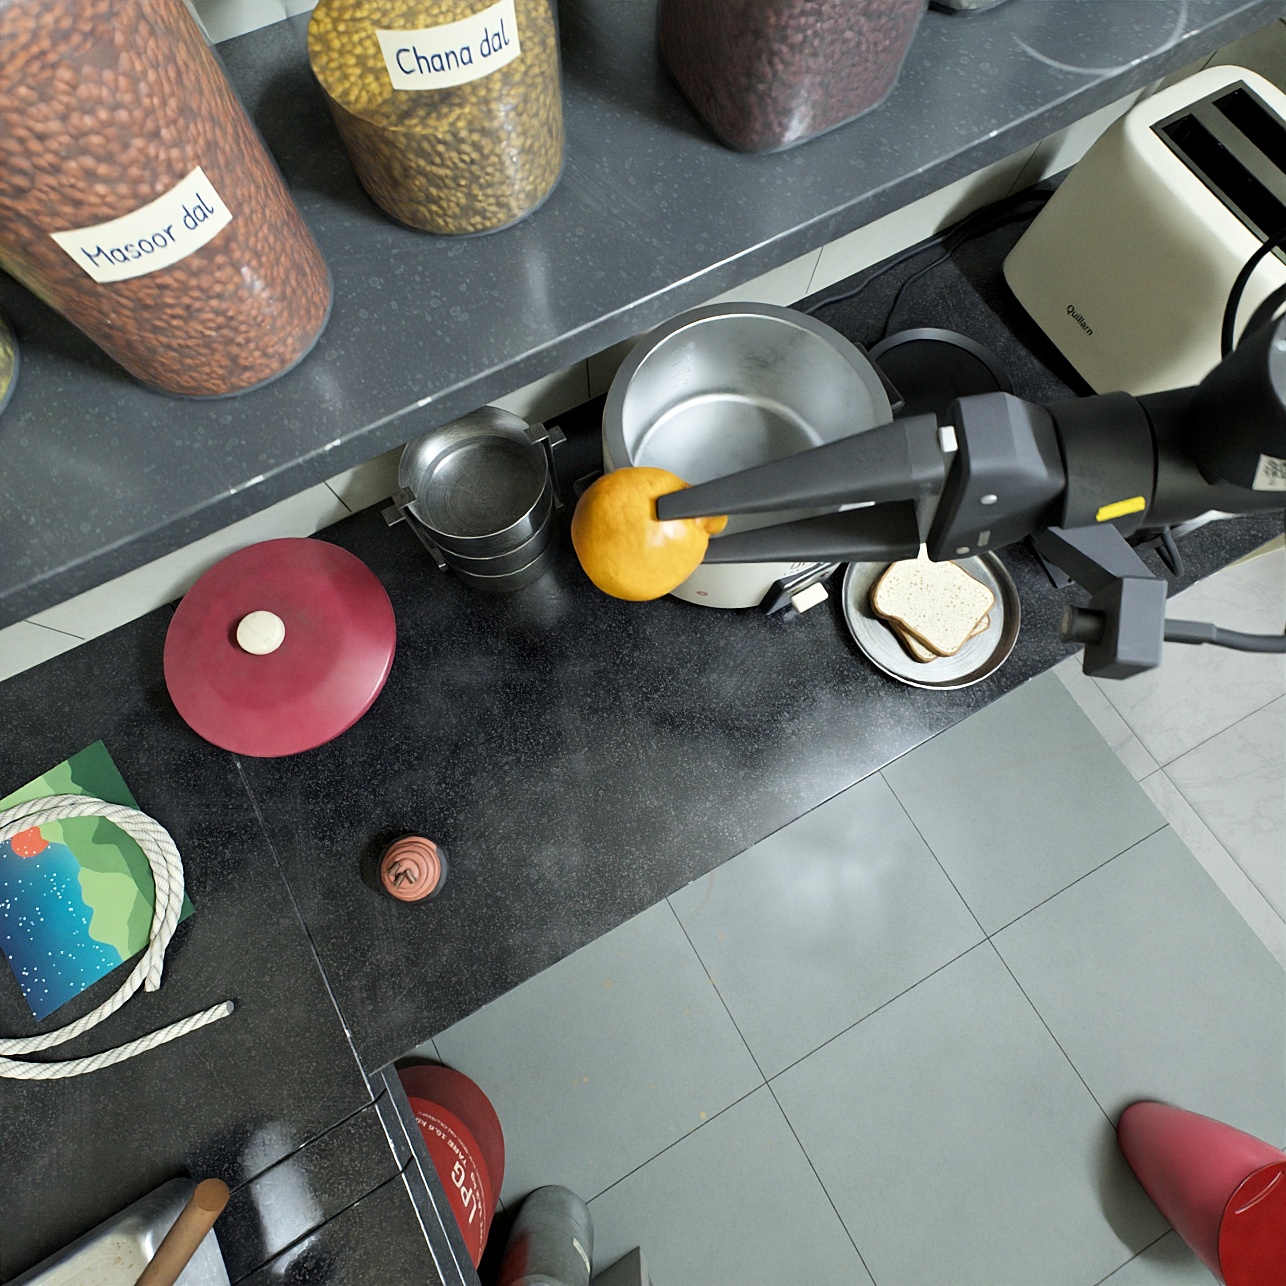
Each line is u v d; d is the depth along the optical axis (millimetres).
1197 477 264
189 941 633
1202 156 651
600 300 306
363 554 732
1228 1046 1378
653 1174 1310
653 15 350
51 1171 589
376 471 703
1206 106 646
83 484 281
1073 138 826
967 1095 1349
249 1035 614
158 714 686
